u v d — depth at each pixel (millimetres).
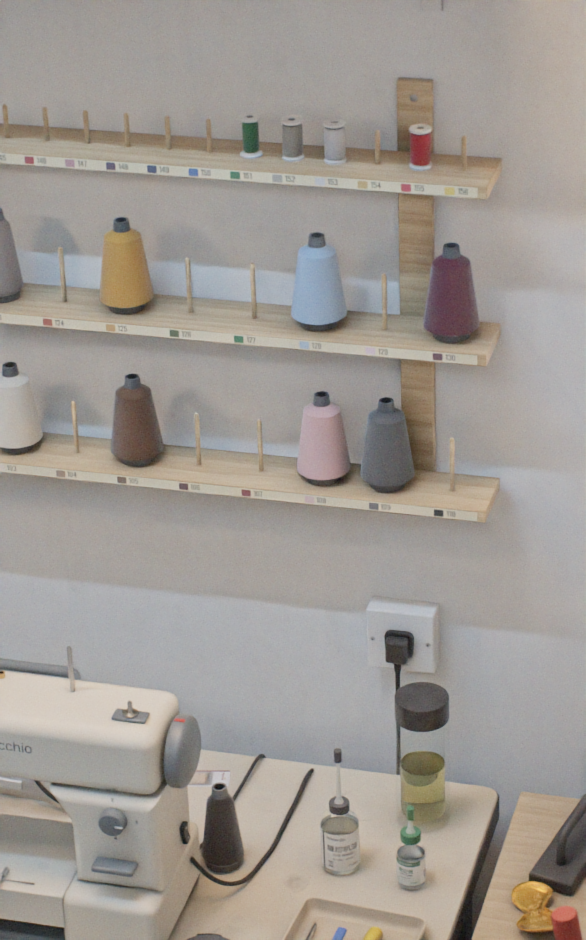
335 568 3291
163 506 3315
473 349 2995
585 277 3012
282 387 3187
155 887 3015
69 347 3240
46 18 3036
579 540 3179
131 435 3179
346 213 3053
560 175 2960
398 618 3261
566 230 2990
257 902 3135
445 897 3132
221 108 3031
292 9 2950
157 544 3345
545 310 3045
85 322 3102
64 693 3009
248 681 3410
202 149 3007
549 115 2930
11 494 3368
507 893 3135
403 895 3138
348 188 2928
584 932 3067
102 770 2960
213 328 3066
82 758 2960
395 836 3240
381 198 3032
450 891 3142
